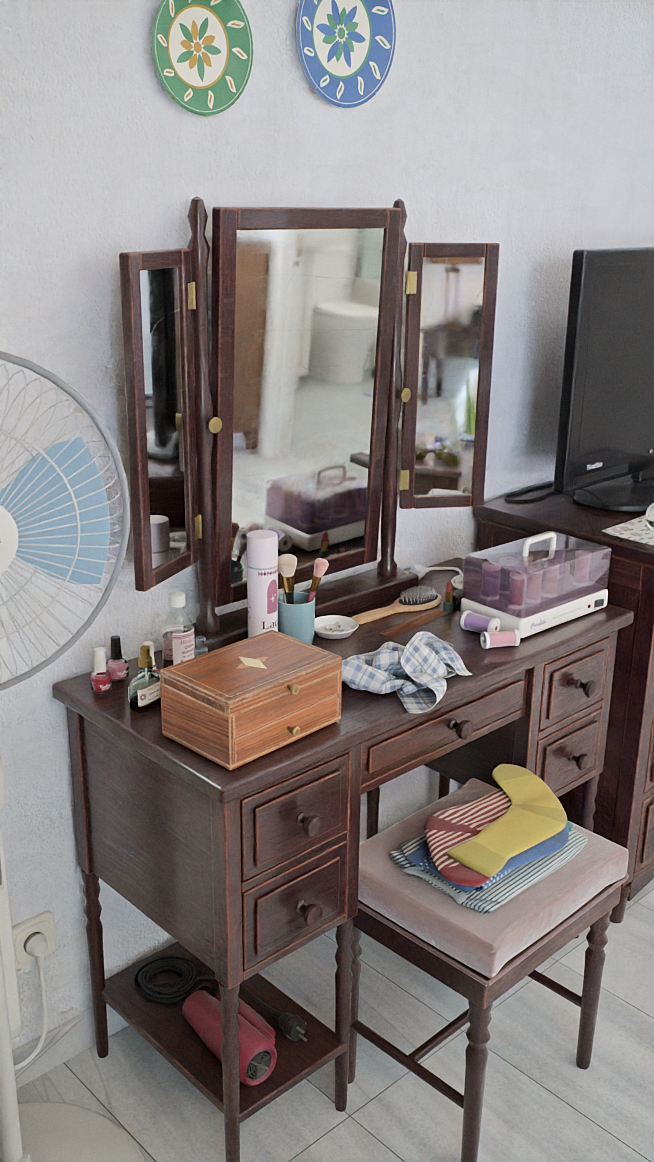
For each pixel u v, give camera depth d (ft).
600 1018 6.925
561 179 7.690
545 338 8.027
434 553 7.771
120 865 5.812
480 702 6.088
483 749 6.837
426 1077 5.858
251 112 5.777
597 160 7.917
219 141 5.687
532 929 5.446
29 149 5.003
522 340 7.847
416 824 6.222
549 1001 7.065
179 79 5.392
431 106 6.657
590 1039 6.435
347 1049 6.052
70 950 6.381
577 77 7.530
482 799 6.110
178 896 5.420
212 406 5.753
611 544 7.048
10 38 4.817
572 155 7.707
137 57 5.253
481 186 7.143
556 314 8.046
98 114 5.190
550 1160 5.898
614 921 7.824
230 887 5.039
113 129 5.262
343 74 6.103
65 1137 5.852
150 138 5.410
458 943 5.341
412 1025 6.844
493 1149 5.961
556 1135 6.056
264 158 5.909
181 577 6.246
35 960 6.183
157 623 6.211
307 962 7.393
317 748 5.121
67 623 5.794
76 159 5.171
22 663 5.666
